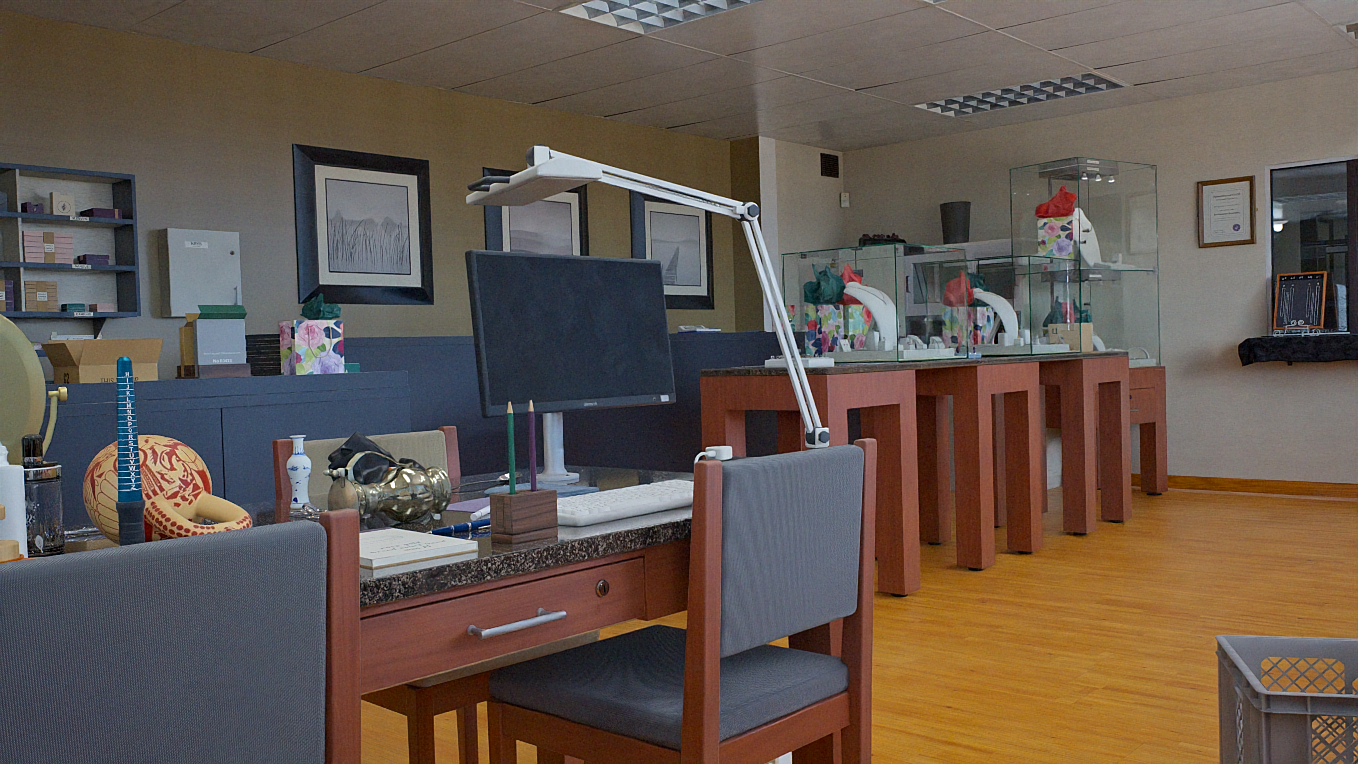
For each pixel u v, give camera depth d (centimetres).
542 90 662.2
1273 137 698.3
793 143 854.2
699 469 157.0
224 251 544.5
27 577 94.3
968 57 615.7
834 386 415.7
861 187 891.7
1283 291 692.2
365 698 210.1
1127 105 754.8
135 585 100.8
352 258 603.6
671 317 792.1
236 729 109.1
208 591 105.9
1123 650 368.3
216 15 501.1
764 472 164.9
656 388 233.5
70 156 503.1
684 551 169.3
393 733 308.7
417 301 635.5
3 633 93.1
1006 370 516.4
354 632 118.1
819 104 723.5
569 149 722.4
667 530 164.1
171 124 536.2
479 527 162.3
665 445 555.2
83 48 507.4
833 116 762.6
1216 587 456.0
